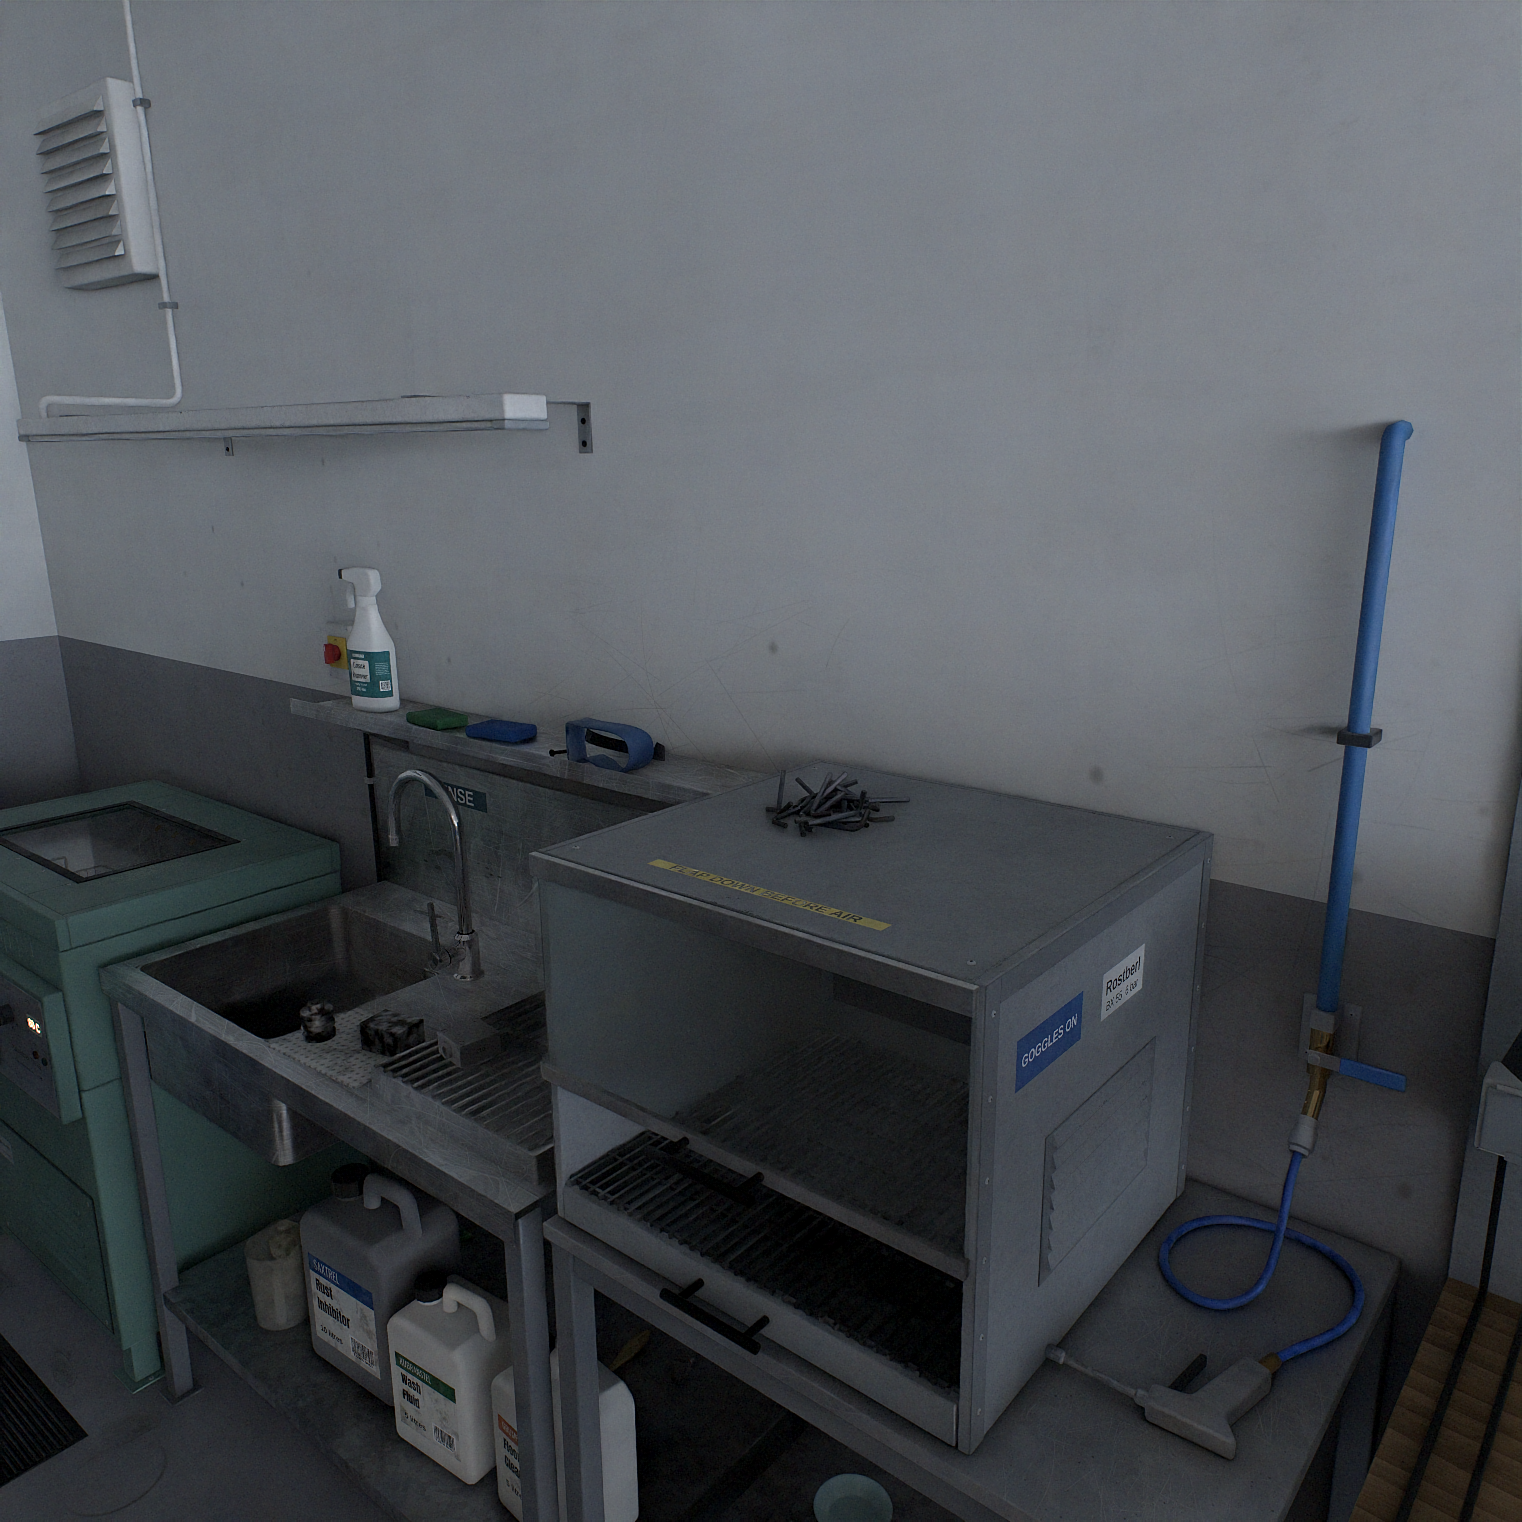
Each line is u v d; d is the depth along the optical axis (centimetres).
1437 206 114.4
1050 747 151.3
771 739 180.9
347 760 259.9
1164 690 140.4
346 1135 166.6
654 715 196.1
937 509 154.9
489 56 190.3
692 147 168.5
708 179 167.8
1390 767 126.6
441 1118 159.8
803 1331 119.2
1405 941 129.1
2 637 336.1
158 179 261.1
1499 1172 124.8
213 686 292.4
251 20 228.2
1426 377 117.6
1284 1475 106.7
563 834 215.5
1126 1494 104.7
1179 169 128.3
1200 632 136.4
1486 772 121.0
